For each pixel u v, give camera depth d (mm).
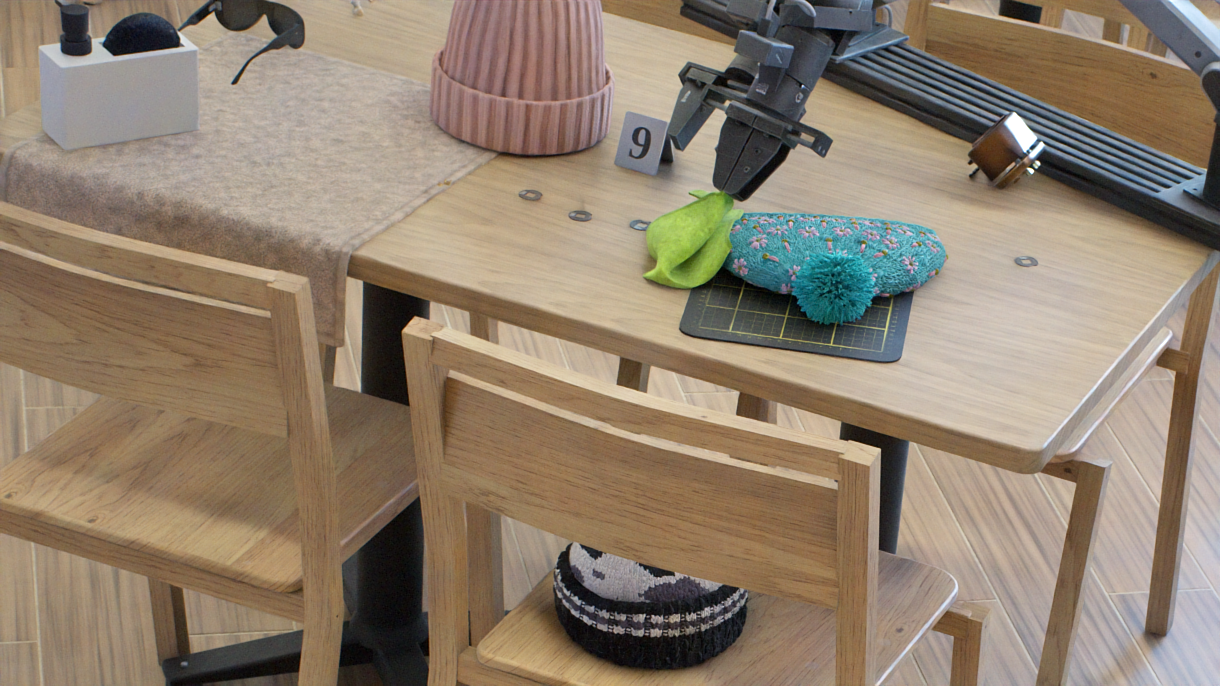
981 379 3047
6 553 3993
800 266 3112
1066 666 3671
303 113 3400
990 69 3844
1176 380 3867
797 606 3208
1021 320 3169
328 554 3092
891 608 3224
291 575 3153
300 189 3236
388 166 3308
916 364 3060
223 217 3168
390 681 3757
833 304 3070
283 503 3271
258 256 3164
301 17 3519
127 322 2978
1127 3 3280
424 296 3121
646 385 3763
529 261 3161
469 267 3134
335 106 3426
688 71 3357
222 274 2892
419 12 3696
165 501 3249
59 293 2990
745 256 3131
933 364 3064
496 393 2858
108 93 3247
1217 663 4084
